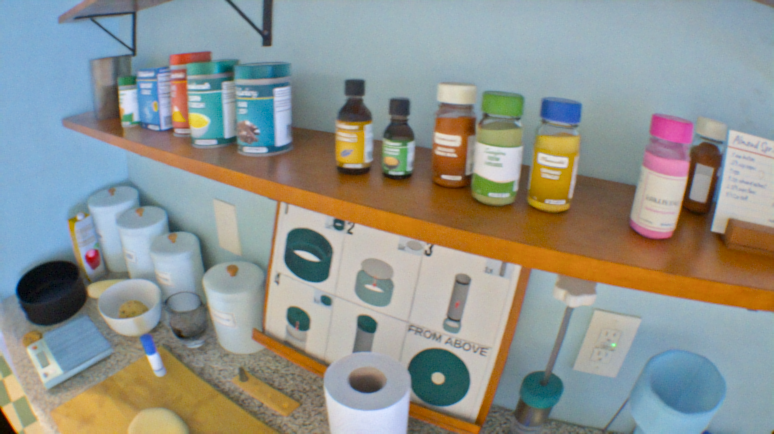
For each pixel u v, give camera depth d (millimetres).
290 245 700
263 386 669
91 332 675
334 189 421
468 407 539
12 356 528
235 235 870
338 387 439
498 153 369
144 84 654
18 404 1048
